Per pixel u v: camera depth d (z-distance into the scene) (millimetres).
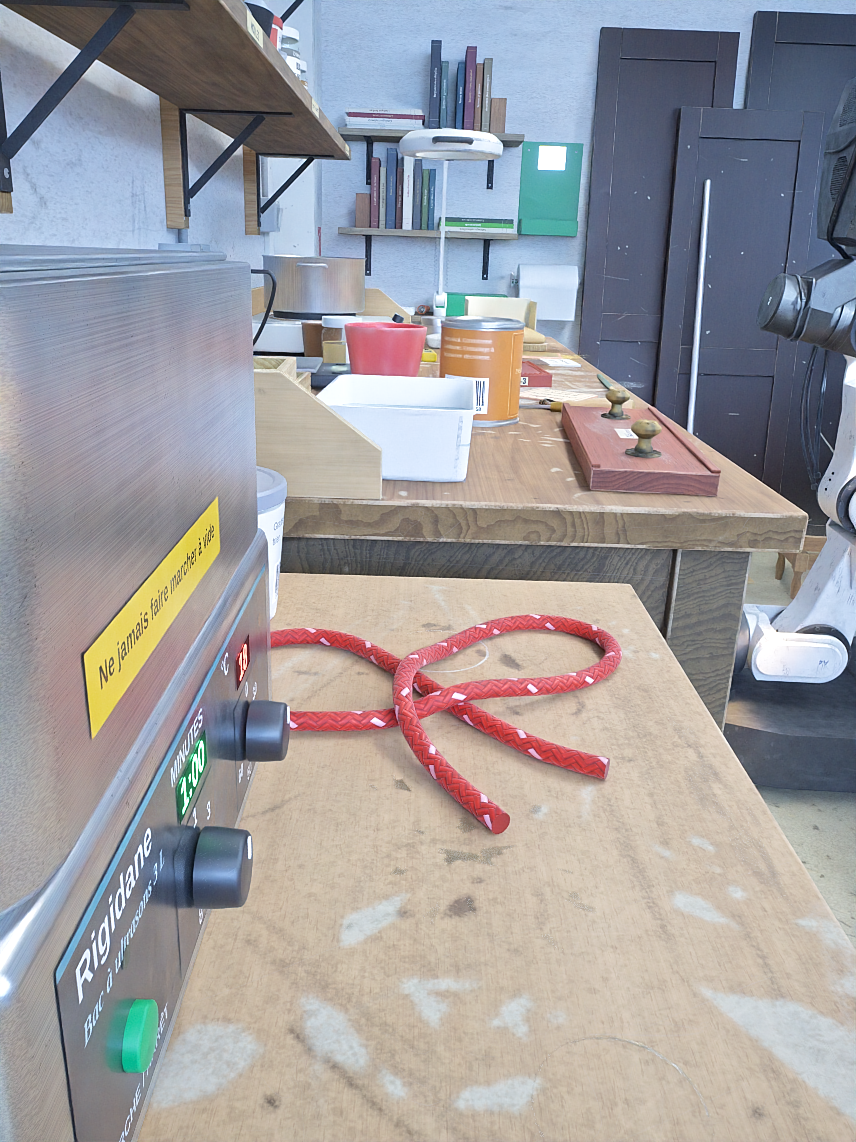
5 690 160
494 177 3462
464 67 3184
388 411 770
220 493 318
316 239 3229
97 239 1108
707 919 354
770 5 3273
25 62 895
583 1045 296
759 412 3526
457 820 410
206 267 289
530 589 695
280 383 705
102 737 204
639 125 3346
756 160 3332
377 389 964
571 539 747
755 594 3165
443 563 798
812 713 1978
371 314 2219
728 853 394
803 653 1960
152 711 246
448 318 1055
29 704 167
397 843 393
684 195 3345
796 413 3565
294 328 1597
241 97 1229
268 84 1122
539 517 741
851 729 1916
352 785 434
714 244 3394
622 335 3494
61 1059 185
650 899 364
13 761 165
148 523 234
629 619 644
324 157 1975
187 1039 292
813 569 2036
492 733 474
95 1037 204
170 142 1360
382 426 778
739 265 3410
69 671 183
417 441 781
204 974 319
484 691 492
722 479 846
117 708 214
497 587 697
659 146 3362
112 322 202
